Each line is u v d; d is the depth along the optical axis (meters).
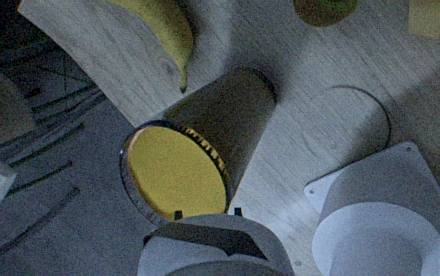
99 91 0.880
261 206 0.436
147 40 0.325
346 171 0.402
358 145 0.397
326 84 0.362
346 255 0.327
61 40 0.313
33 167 1.377
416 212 0.350
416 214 0.350
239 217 0.177
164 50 0.333
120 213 1.527
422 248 0.367
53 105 0.879
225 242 0.134
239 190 0.424
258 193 0.427
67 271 1.766
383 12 0.328
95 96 0.860
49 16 0.299
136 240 1.614
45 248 1.667
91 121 1.271
